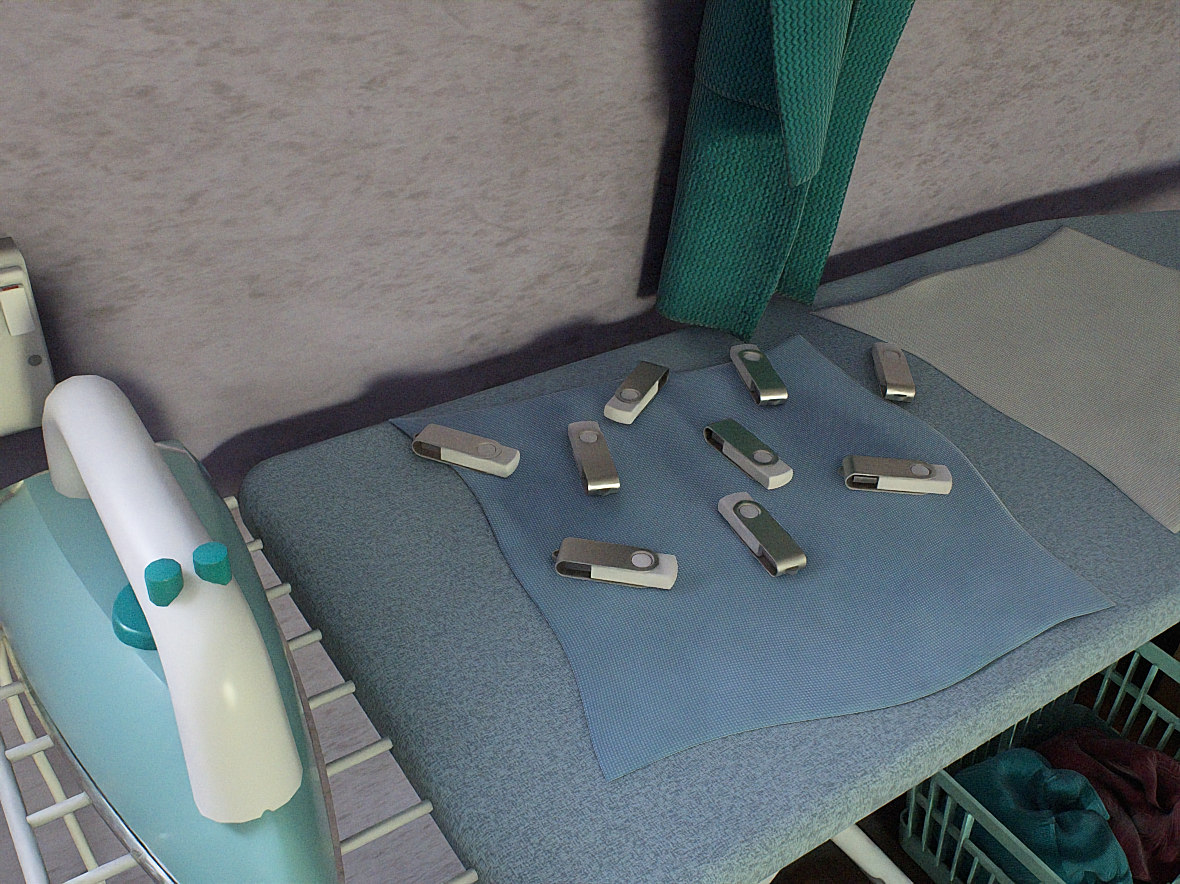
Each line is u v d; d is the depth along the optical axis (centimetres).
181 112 56.5
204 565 38.6
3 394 55.2
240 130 58.6
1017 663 55.7
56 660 47.1
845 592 58.9
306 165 61.6
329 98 60.4
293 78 58.7
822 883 144.7
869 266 93.9
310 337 67.4
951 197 95.2
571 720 51.5
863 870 99.2
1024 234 94.3
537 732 50.8
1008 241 93.1
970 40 86.4
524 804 47.8
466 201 68.6
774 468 65.3
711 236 73.9
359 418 72.6
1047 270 89.2
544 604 57.0
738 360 74.6
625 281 79.3
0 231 54.6
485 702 52.1
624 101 71.3
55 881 78.7
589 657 54.4
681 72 72.6
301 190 62.2
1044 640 57.0
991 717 53.5
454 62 63.3
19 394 55.6
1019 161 98.0
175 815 42.2
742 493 63.3
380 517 61.9
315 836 42.0
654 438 68.9
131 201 57.4
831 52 60.4
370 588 57.5
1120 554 62.6
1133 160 108.1
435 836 101.6
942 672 54.8
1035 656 56.1
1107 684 160.2
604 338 81.1
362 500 63.0
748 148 70.1
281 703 40.5
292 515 61.7
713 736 51.1
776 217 71.5
